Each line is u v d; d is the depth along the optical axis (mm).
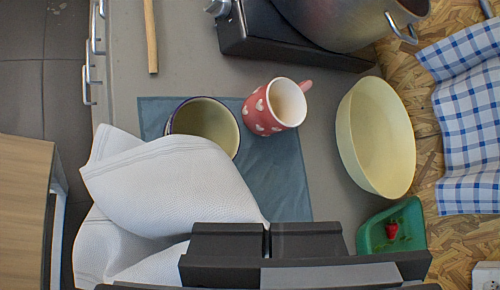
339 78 571
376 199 576
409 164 556
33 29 1011
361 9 351
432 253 604
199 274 83
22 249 278
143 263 248
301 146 479
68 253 982
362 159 558
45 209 302
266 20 395
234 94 423
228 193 213
